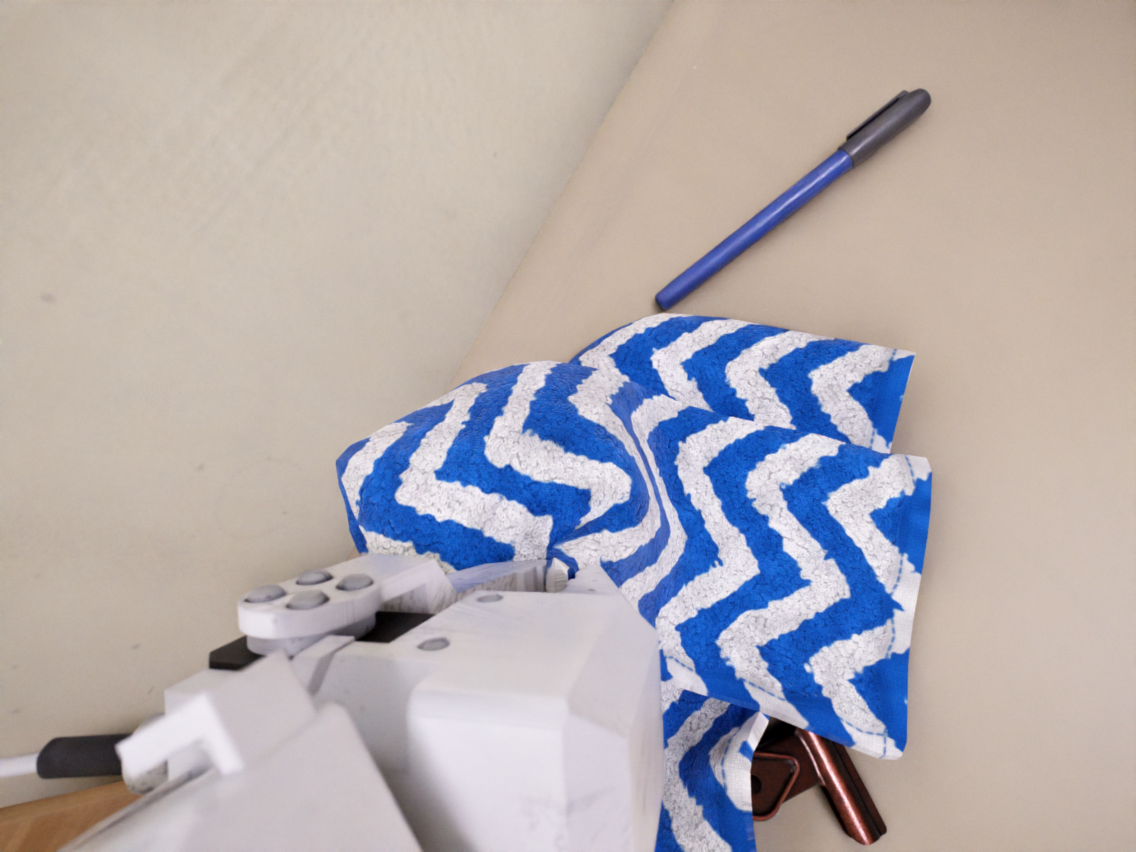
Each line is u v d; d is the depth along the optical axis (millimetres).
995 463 189
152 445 224
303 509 291
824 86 256
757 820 167
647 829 77
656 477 202
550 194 331
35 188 169
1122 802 155
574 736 63
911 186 227
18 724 229
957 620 182
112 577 233
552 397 183
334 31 212
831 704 177
